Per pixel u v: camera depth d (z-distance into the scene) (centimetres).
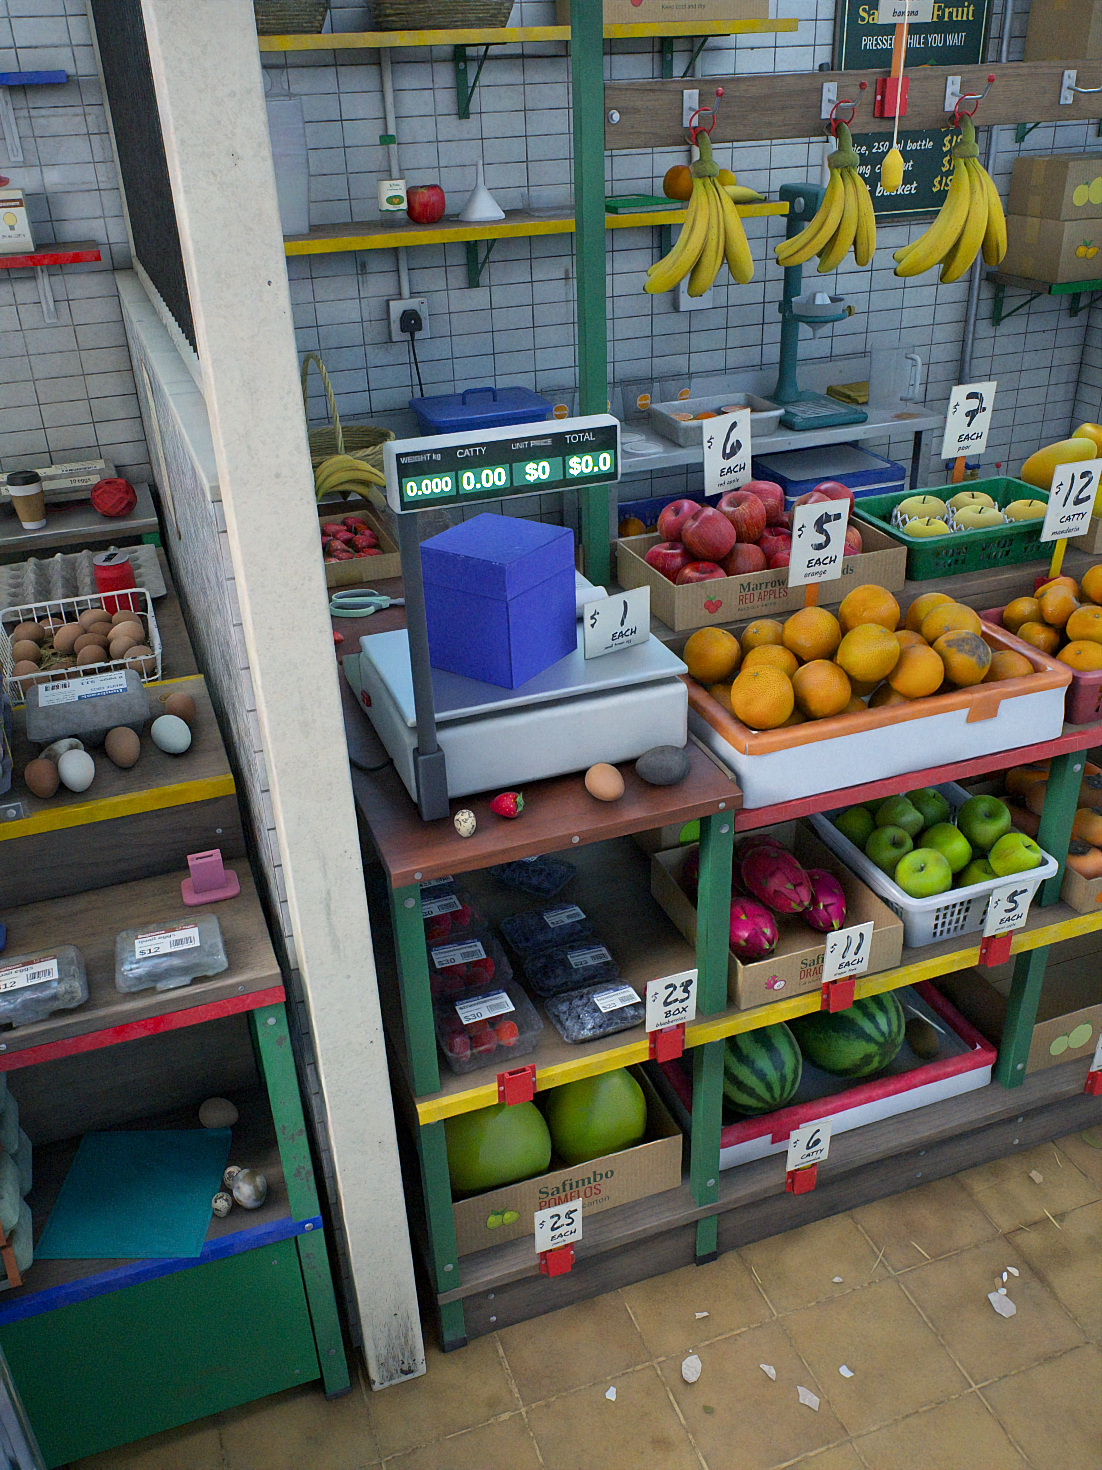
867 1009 197.8
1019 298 334.0
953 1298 188.7
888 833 184.4
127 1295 156.6
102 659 196.2
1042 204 306.3
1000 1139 209.4
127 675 172.3
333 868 137.8
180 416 146.9
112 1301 156.2
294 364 112.9
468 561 145.6
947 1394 175.4
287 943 149.7
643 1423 173.3
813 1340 183.4
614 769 151.2
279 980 142.3
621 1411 174.9
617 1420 173.8
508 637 147.1
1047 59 295.3
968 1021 212.6
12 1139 158.9
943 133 304.6
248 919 154.2
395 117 262.9
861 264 180.0
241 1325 165.7
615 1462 168.6
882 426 298.1
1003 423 350.0
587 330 176.3
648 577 183.9
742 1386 177.5
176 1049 174.9
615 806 151.4
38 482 248.1
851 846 188.5
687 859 193.1
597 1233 185.6
